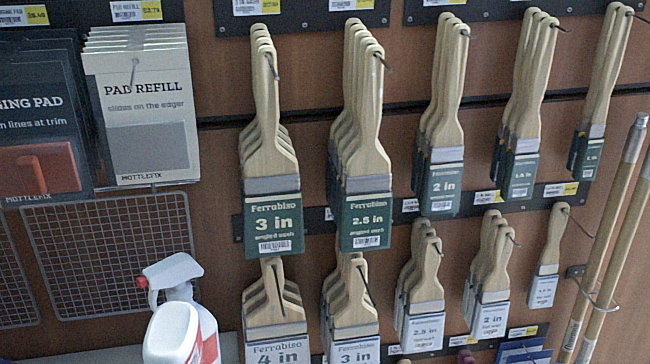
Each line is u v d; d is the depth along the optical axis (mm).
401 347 1167
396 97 974
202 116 931
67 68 765
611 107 1063
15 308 1034
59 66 720
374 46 773
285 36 888
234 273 1107
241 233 1058
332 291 1092
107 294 1079
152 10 831
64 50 751
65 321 1094
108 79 759
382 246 931
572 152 1063
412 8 897
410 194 1084
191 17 849
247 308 1070
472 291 1173
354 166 855
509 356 1305
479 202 1118
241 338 1197
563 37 973
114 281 1041
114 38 794
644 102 1071
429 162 950
